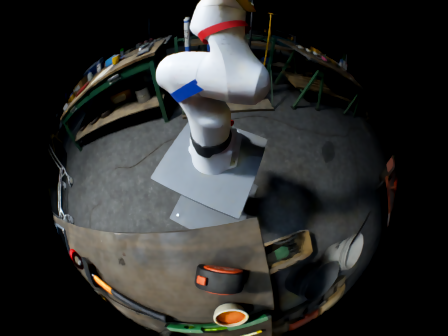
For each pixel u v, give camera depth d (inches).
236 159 22.35
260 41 59.07
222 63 8.49
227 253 10.22
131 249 9.71
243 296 8.38
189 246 10.37
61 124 50.81
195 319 6.80
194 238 10.68
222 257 10.06
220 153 18.70
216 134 15.44
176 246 10.30
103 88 32.15
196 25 6.47
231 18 5.82
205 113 13.82
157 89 43.12
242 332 5.57
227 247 10.44
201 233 10.88
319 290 20.74
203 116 13.80
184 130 25.13
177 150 23.30
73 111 29.27
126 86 48.49
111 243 9.59
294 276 29.03
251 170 22.04
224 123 14.82
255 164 22.50
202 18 5.78
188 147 23.57
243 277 7.34
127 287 7.55
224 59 8.25
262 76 9.00
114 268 8.33
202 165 20.54
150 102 50.49
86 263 6.08
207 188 20.69
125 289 7.32
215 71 9.07
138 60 29.38
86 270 5.39
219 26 6.32
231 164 21.95
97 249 8.83
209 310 7.57
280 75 67.68
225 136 16.70
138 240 10.19
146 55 29.00
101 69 34.53
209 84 9.90
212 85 9.89
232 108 59.88
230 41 7.42
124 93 47.97
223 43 7.46
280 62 77.80
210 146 17.01
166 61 9.81
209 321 6.76
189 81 10.13
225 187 20.81
